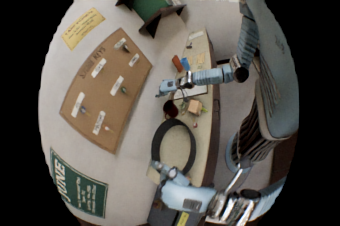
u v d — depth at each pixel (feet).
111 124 1.121
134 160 1.449
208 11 2.872
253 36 0.387
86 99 0.789
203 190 0.387
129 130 1.441
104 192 0.777
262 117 0.460
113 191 0.942
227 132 3.366
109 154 1.071
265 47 0.211
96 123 0.915
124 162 1.273
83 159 0.661
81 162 0.614
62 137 0.383
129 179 1.281
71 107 0.566
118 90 1.242
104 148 0.973
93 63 0.838
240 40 0.604
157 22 1.546
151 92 1.923
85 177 0.581
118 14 1.053
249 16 0.237
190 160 1.060
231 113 3.607
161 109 2.164
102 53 0.944
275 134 0.235
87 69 0.764
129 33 1.391
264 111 0.456
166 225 1.007
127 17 1.265
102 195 0.718
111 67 1.116
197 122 1.500
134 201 1.225
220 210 0.232
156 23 1.573
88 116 0.812
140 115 1.661
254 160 0.886
